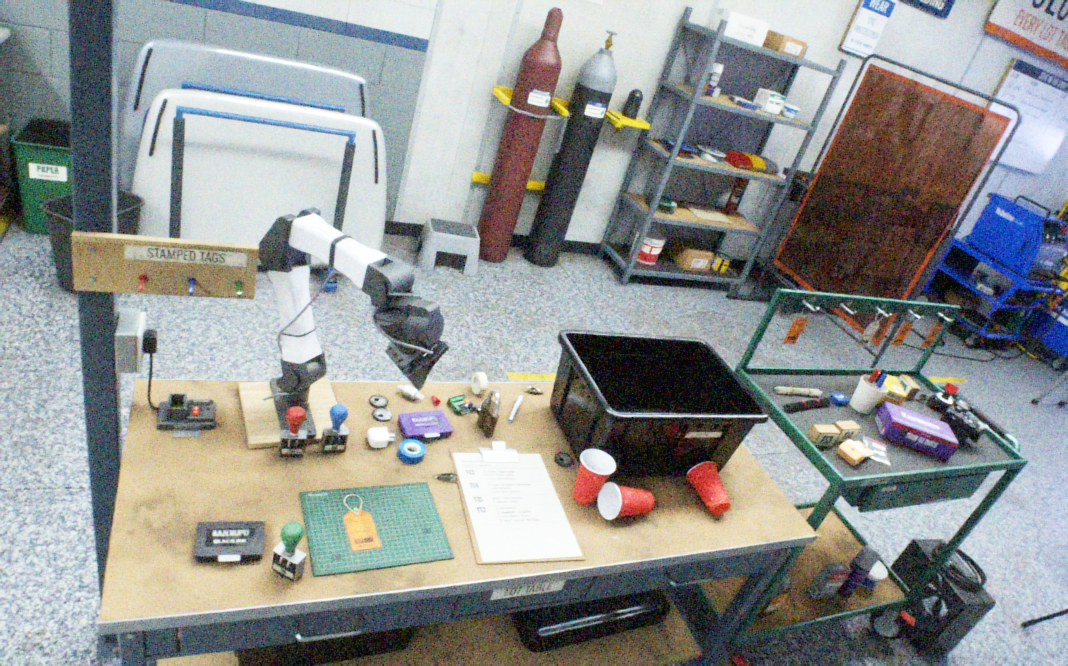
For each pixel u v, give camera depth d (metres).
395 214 4.123
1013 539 3.224
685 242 4.772
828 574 2.186
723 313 4.568
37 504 1.960
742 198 4.996
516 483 1.504
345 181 3.189
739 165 4.367
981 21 4.842
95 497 1.429
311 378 1.409
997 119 3.346
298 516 1.270
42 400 2.301
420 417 1.580
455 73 3.776
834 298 1.990
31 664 1.586
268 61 3.285
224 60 3.210
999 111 5.367
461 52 3.723
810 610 2.195
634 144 4.428
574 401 1.639
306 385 1.404
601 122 3.974
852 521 3.000
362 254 1.237
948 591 2.342
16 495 1.963
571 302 4.076
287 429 1.419
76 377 2.441
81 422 2.272
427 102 3.814
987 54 5.041
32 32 2.981
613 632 1.870
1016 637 2.629
